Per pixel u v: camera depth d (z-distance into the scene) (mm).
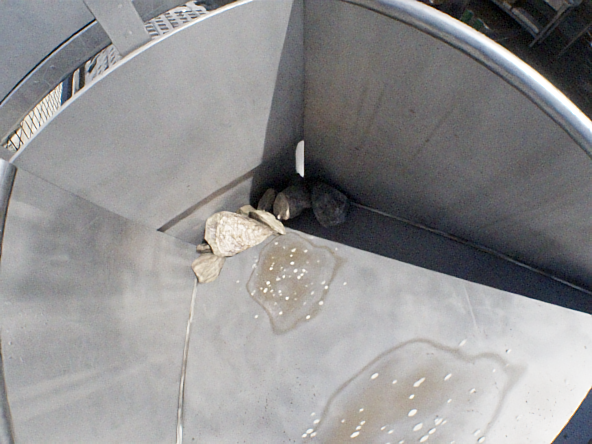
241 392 207
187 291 312
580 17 1242
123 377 146
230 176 260
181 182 217
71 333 112
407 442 128
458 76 101
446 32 82
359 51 129
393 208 288
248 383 213
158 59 104
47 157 101
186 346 263
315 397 184
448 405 136
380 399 163
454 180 175
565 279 143
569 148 77
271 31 127
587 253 106
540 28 1705
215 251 338
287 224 366
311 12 119
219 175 246
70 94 494
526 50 1943
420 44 100
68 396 89
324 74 167
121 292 178
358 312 231
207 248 357
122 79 100
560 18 1465
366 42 120
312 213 364
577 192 89
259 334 252
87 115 102
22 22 61
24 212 92
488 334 160
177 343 250
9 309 71
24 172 93
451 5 1718
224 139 201
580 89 1832
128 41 89
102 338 139
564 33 1572
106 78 93
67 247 126
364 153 229
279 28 127
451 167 166
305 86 192
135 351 173
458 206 198
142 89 114
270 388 203
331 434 154
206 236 338
